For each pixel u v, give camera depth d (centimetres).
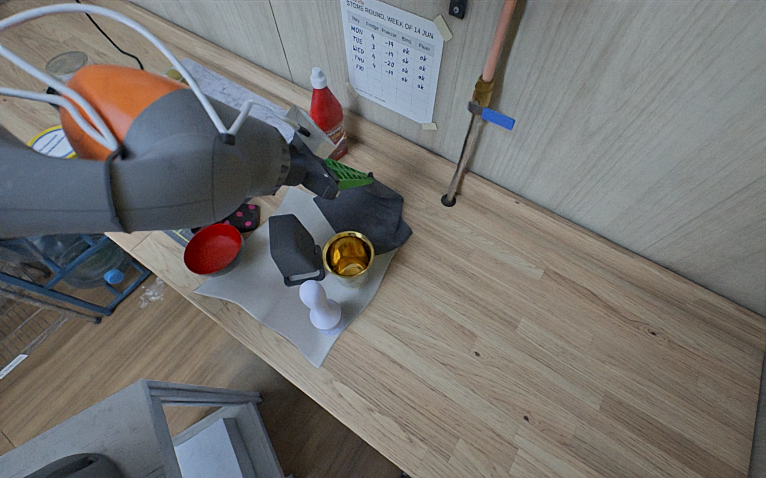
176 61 30.1
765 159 39.4
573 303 63.9
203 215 32.4
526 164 60.3
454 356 59.1
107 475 61.1
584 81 44.2
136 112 27.9
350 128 80.1
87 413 68.0
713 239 50.8
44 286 122.5
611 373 58.1
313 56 70.8
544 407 55.5
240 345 146.4
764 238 46.4
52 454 64.7
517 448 52.7
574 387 56.9
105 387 138.0
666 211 51.7
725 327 60.5
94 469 60.7
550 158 56.4
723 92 36.9
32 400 135.4
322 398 55.7
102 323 150.2
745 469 51.7
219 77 92.7
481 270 66.8
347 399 55.7
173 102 29.5
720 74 35.9
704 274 56.6
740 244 49.0
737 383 57.5
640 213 54.6
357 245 60.5
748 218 45.6
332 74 71.8
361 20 56.7
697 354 59.7
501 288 65.1
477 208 73.8
